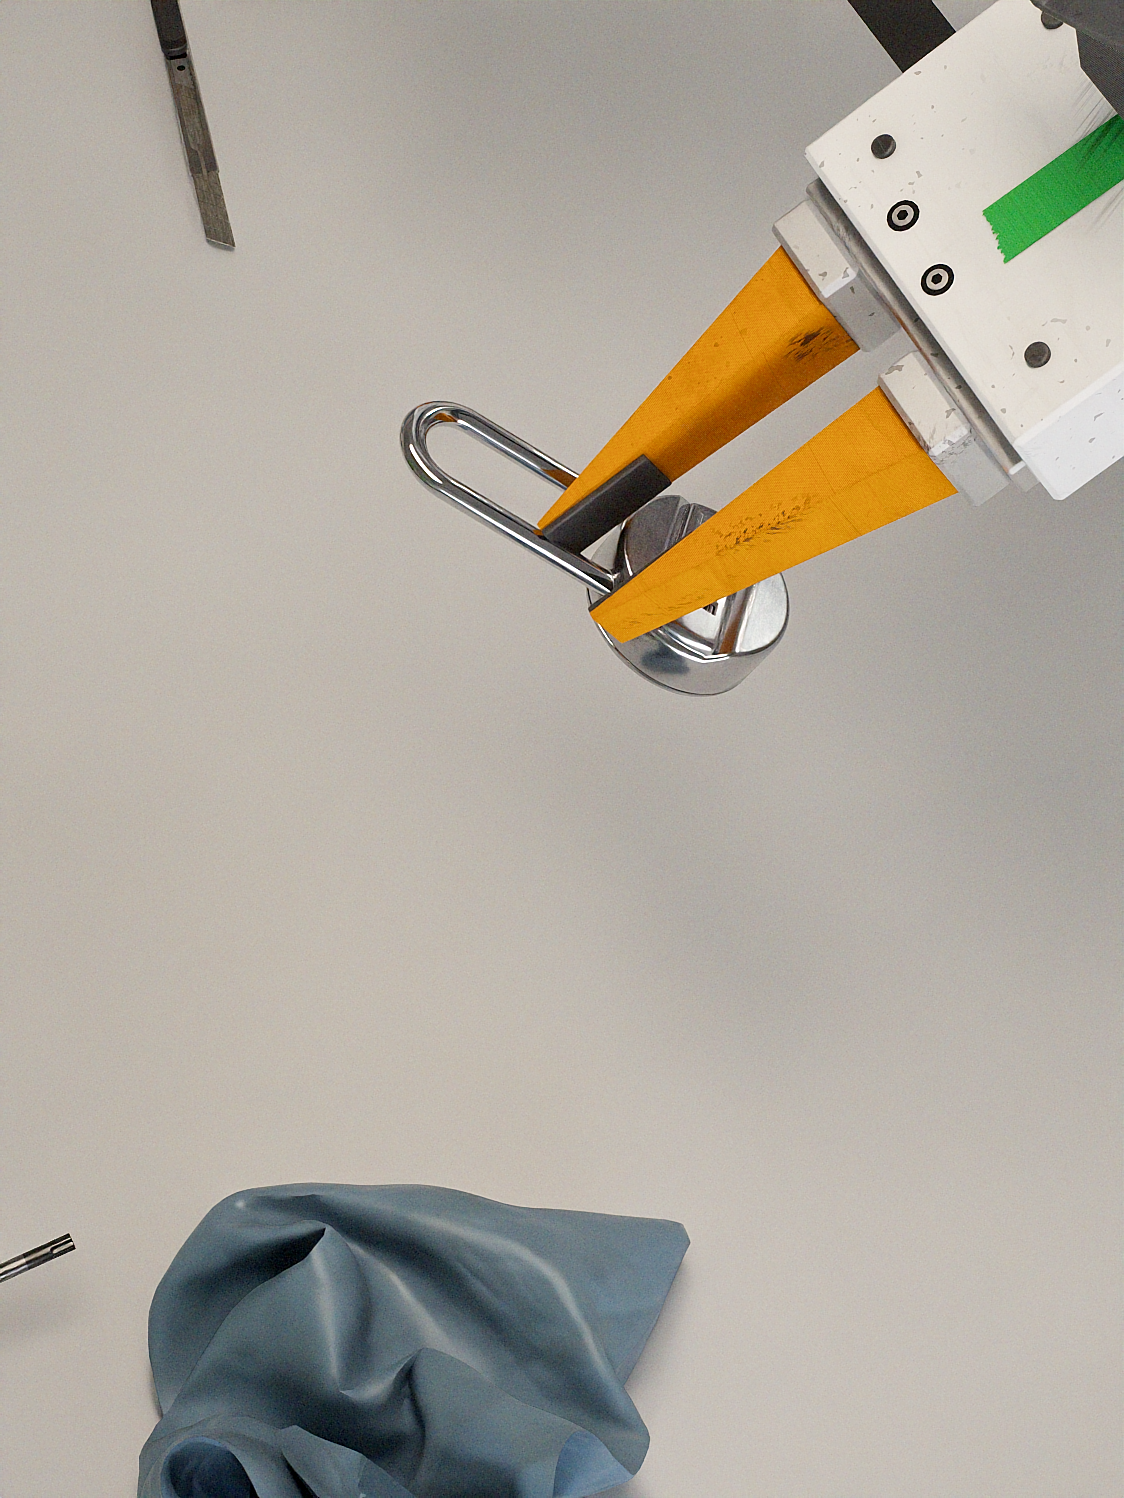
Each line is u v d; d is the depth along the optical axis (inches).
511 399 39.86
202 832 35.88
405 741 36.65
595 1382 30.24
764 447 39.38
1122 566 38.24
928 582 38.09
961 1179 33.24
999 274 28.39
